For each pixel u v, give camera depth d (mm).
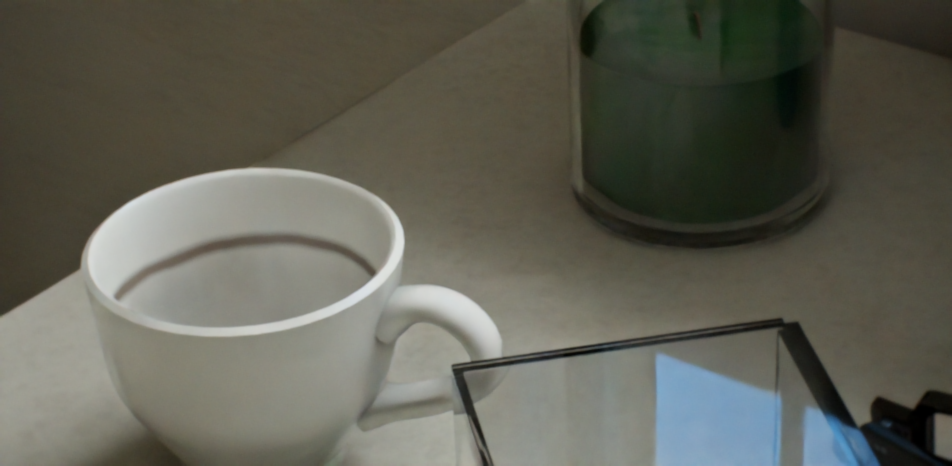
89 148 1196
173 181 1165
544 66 841
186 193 653
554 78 833
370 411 628
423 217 756
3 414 673
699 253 731
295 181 654
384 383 628
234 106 1112
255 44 1085
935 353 679
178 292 661
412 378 680
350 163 788
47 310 719
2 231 1275
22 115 1219
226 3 1085
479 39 861
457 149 793
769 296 708
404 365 686
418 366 685
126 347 604
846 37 850
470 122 808
